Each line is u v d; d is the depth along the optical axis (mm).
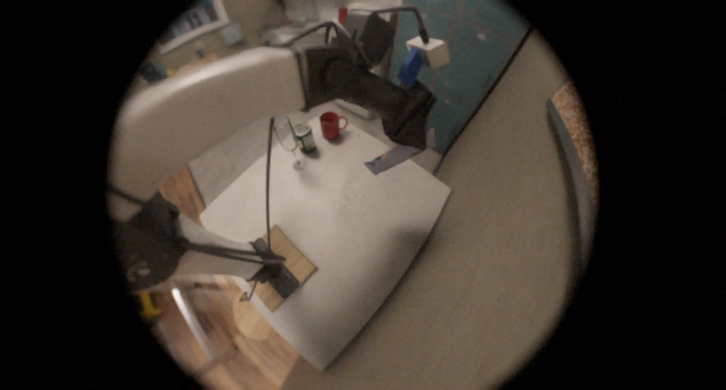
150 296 765
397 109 203
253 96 93
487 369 68
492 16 470
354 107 1731
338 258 437
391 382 133
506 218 183
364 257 440
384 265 430
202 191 1313
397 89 191
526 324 69
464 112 1078
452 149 1244
